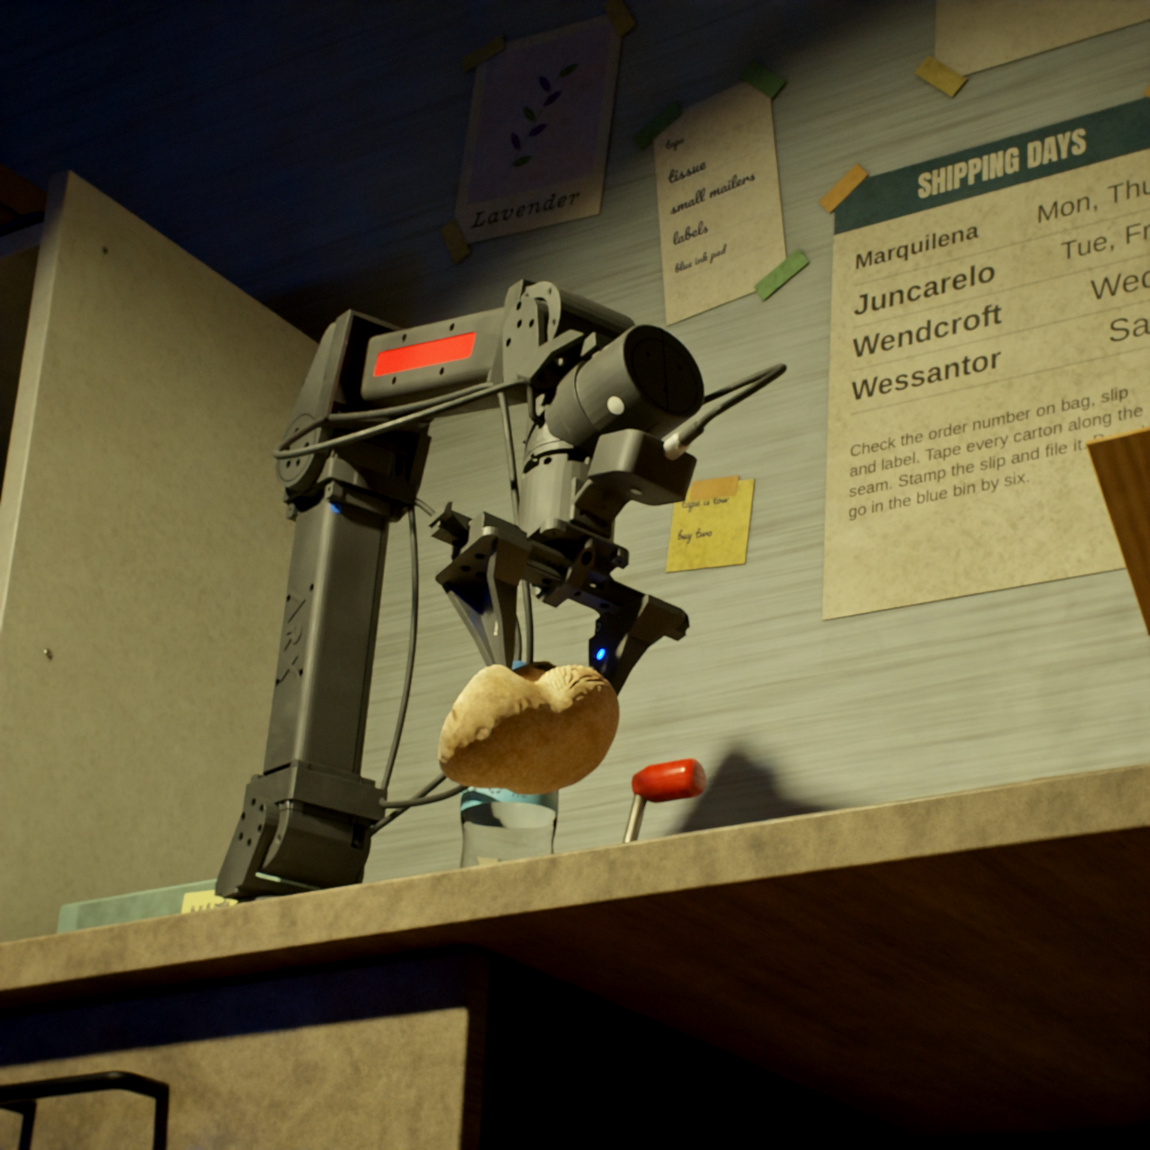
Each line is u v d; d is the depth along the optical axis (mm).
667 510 2027
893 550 1885
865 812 1090
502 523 1337
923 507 1884
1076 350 1861
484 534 1322
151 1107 1298
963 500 1867
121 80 2679
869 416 1946
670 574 2000
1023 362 1884
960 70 2027
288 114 2499
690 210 2137
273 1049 1267
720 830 1129
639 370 1363
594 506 1371
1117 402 1824
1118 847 1037
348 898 1239
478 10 2394
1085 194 1911
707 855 1128
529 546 1332
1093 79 1950
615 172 2208
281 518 2131
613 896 1149
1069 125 1944
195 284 2093
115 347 1989
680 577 1993
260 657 2069
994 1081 1451
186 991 1316
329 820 1544
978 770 1775
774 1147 1443
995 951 1194
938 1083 1463
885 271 1992
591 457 1401
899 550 1882
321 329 2350
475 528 1335
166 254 2068
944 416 1905
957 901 1120
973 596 1832
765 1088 1447
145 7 2703
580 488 1378
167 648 1971
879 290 1988
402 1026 1225
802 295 2033
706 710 1929
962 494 1869
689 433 1307
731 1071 1417
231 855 1552
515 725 1242
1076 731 1743
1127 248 1871
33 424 1890
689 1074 1376
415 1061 1213
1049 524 1817
